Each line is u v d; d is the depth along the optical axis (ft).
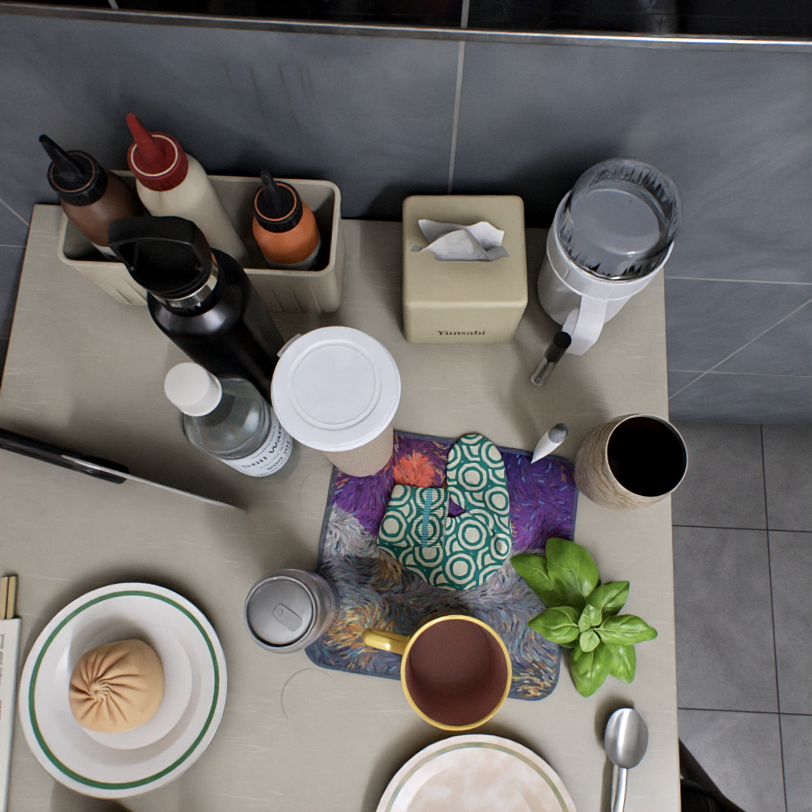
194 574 1.834
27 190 2.024
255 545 1.852
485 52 1.405
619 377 1.964
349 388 1.293
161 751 1.702
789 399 3.844
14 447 1.808
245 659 1.788
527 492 1.881
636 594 1.833
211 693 1.722
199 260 1.116
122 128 1.709
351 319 1.995
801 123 1.579
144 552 1.845
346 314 1.998
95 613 1.765
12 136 1.770
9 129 1.742
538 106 1.556
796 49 1.358
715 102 1.521
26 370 1.953
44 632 1.742
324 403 1.286
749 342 2.984
